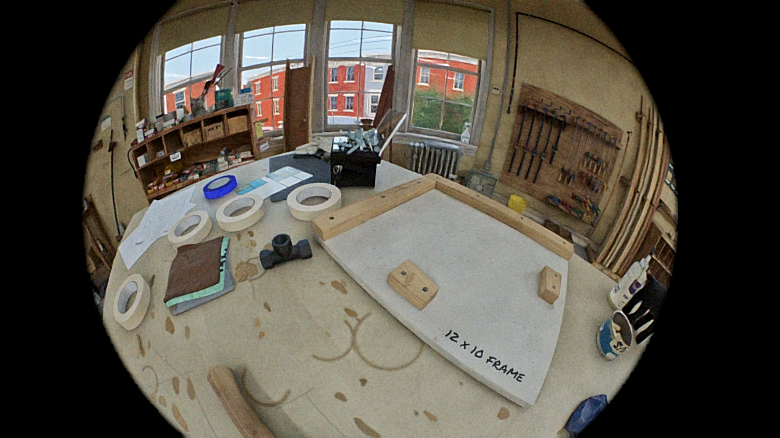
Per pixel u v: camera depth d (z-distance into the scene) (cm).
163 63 64.4
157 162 95.1
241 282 24.1
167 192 102.6
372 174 49.4
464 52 153.9
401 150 245.9
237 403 8.9
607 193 119.2
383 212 38.6
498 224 38.1
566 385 10.1
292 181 52.2
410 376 16.3
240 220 32.9
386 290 24.2
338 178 48.3
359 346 19.2
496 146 201.5
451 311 21.7
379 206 36.8
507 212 38.0
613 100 70.8
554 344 15.1
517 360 14.8
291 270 27.6
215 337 15.9
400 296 23.5
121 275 14.1
